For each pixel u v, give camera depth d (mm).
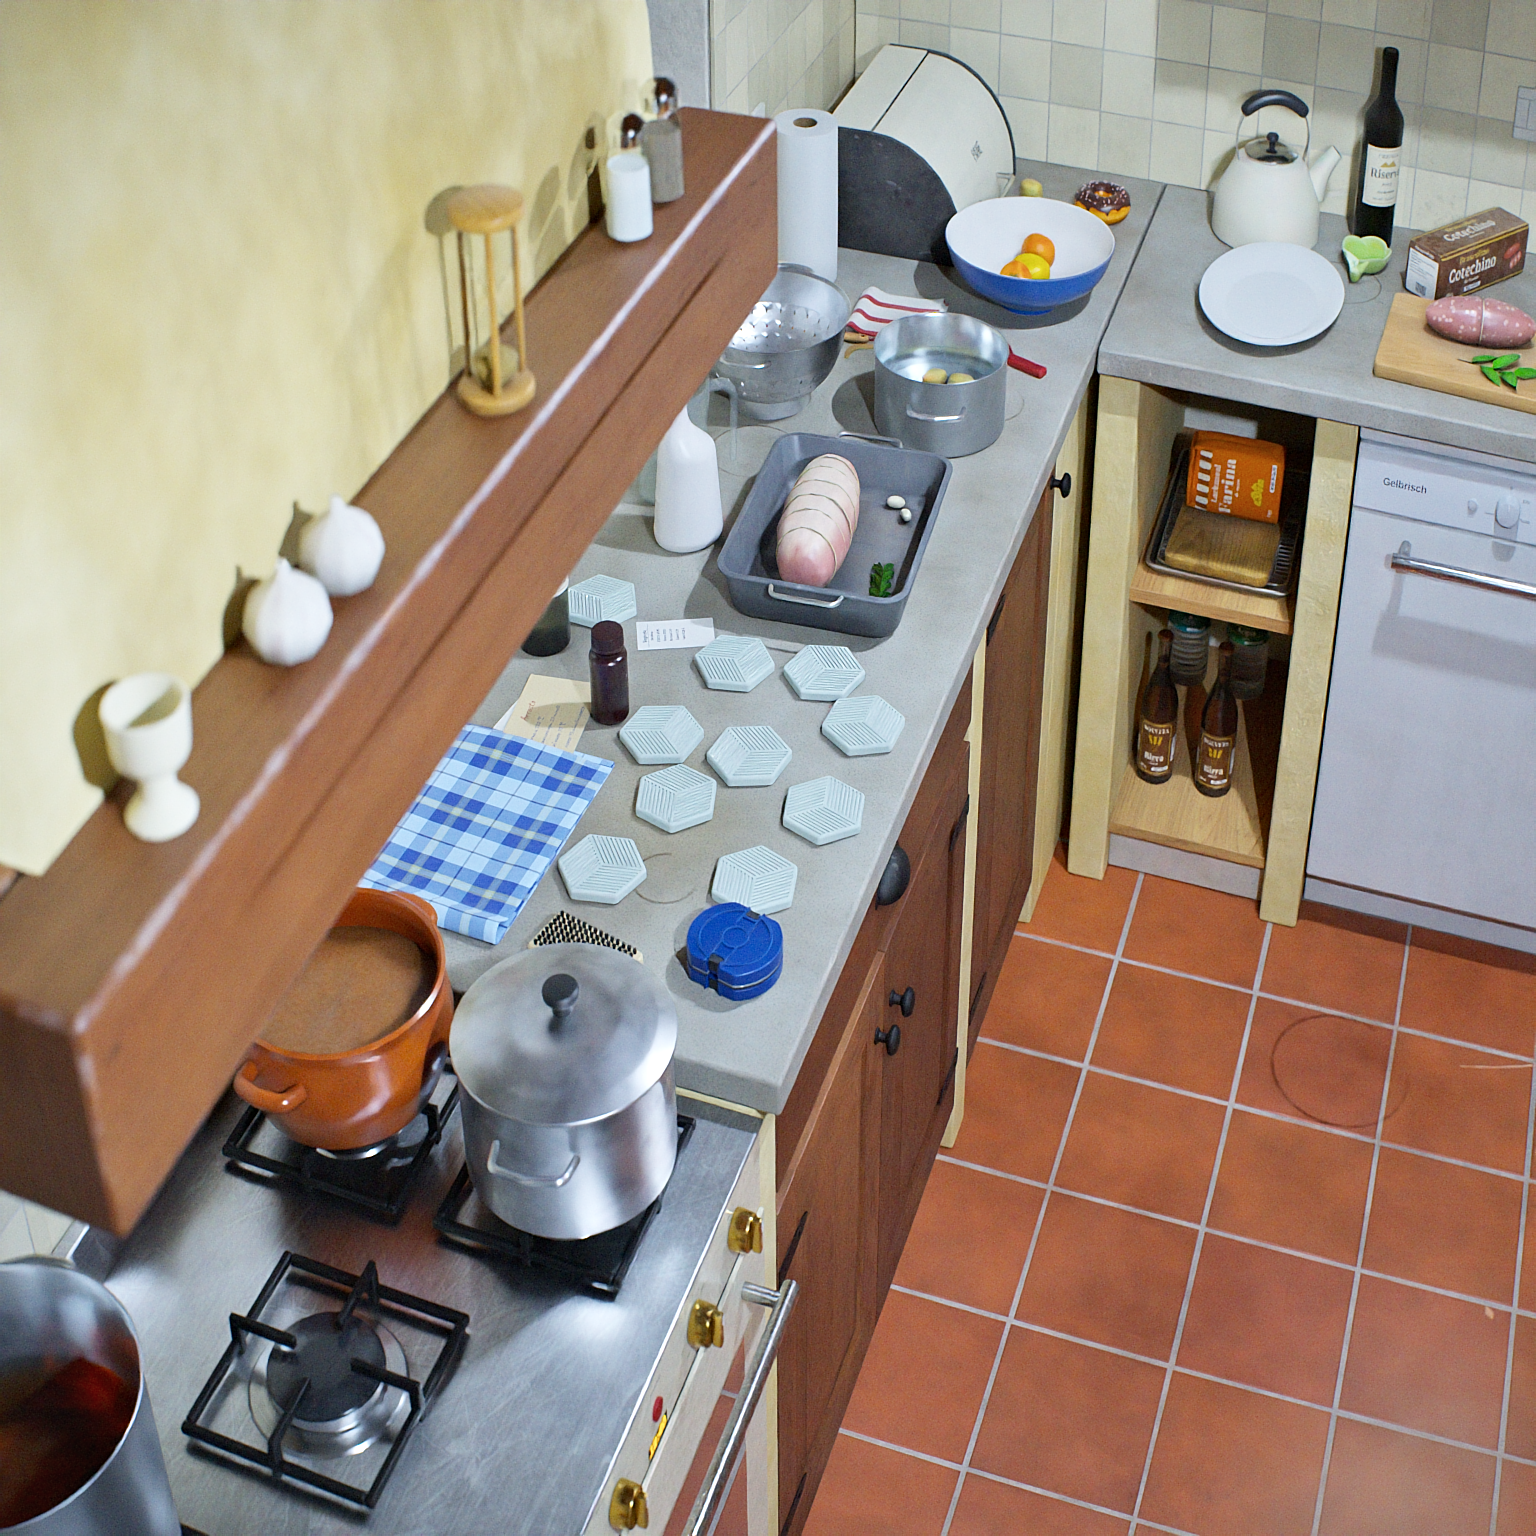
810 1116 2665
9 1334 1912
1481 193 3851
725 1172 2320
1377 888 3880
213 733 1284
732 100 3548
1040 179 4065
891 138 3719
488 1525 1992
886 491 3215
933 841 3070
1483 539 3513
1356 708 3735
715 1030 2412
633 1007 2209
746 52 3576
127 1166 1165
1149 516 3961
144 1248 2233
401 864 2610
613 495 1712
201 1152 2334
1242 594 3828
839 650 2918
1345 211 3958
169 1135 1204
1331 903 4029
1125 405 3636
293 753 1282
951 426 3281
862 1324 3117
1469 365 3496
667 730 2793
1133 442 3662
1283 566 3891
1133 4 3923
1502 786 3701
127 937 1151
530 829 2657
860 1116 2924
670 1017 2216
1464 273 3701
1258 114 3934
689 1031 2411
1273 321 3634
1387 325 3594
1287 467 4148
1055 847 4159
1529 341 3563
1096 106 4036
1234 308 3667
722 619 2996
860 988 2776
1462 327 3523
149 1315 2167
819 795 2695
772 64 3710
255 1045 2211
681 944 2515
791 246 3688
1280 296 3703
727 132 1930
